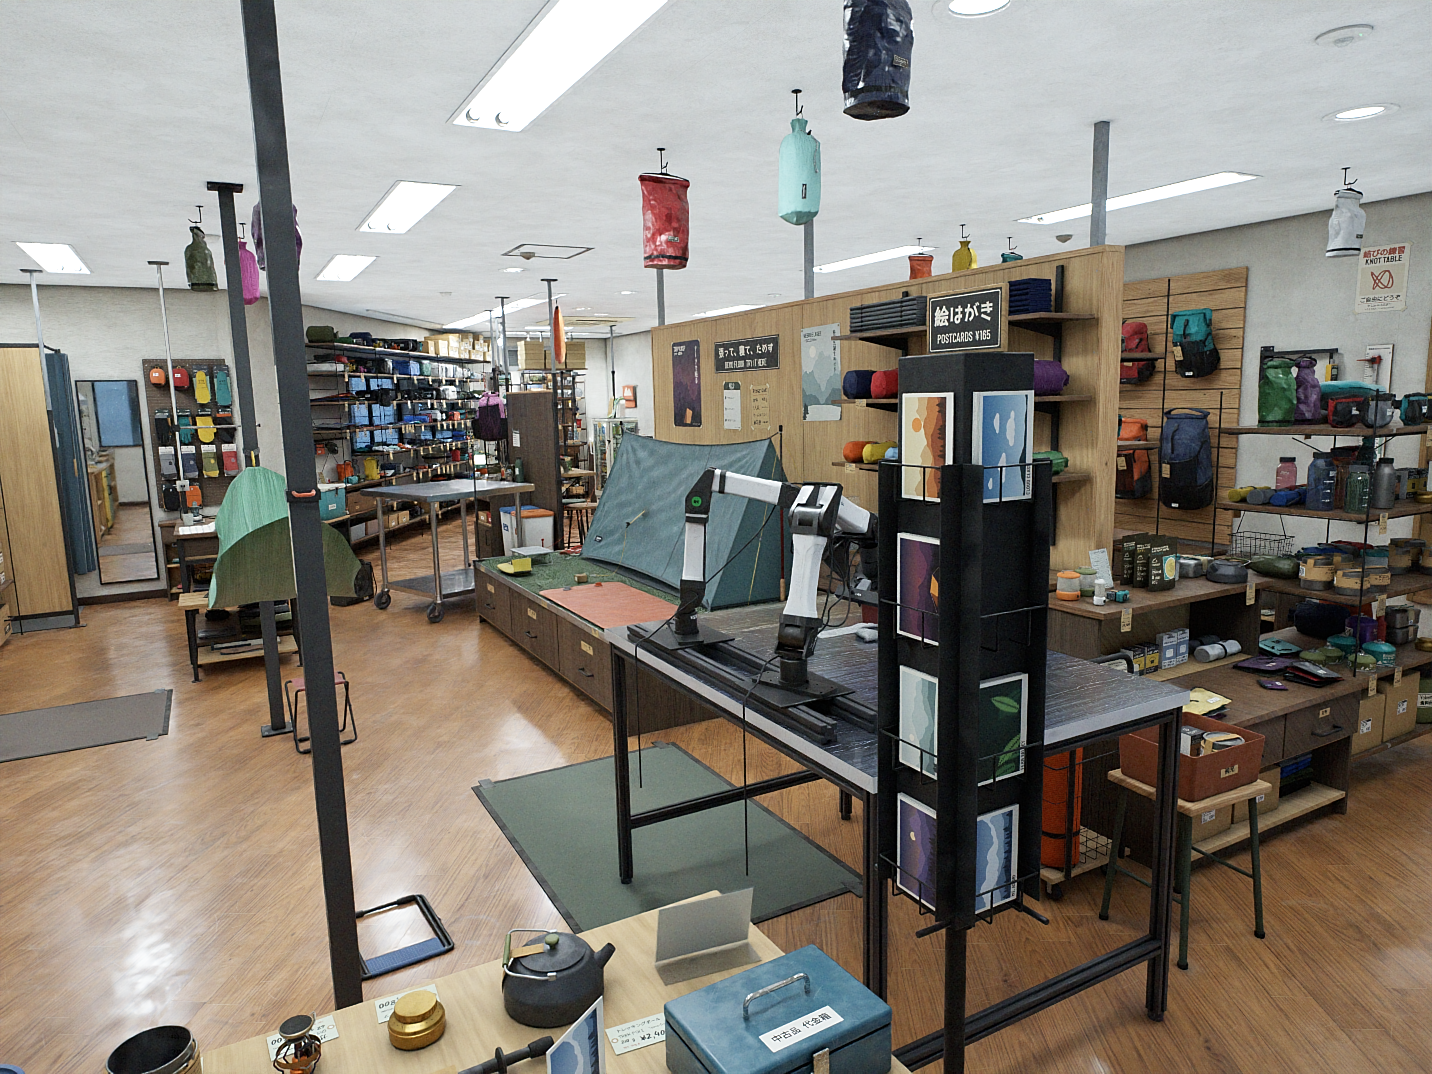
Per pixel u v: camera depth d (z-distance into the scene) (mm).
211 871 3058
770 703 1962
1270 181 4457
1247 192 4701
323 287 7530
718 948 1357
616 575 5675
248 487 3923
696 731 4225
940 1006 2296
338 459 9399
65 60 2540
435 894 2879
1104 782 2921
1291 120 3426
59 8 2213
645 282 7736
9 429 6272
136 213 4530
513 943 2608
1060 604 3126
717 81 2843
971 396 1209
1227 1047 2129
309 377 8832
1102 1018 2237
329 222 4872
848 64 1849
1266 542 5710
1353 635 3626
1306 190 4689
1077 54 2691
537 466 8025
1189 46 2649
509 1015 1220
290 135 3295
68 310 7037
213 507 7670
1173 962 2447
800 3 2291
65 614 6548
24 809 3574
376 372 9678
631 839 2890
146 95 2839
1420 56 2780
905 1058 1818
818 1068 1028
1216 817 2943
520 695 4806
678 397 6507
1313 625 3849
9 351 6222
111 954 2605
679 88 2899
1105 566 3338
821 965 1174
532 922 2711
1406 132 3633
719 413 6015
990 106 3164
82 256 5739
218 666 5491
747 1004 1073
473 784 3701
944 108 3173
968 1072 2071
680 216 3568
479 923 2713
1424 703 3656
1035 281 3423
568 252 6062
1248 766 2467
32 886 2990
